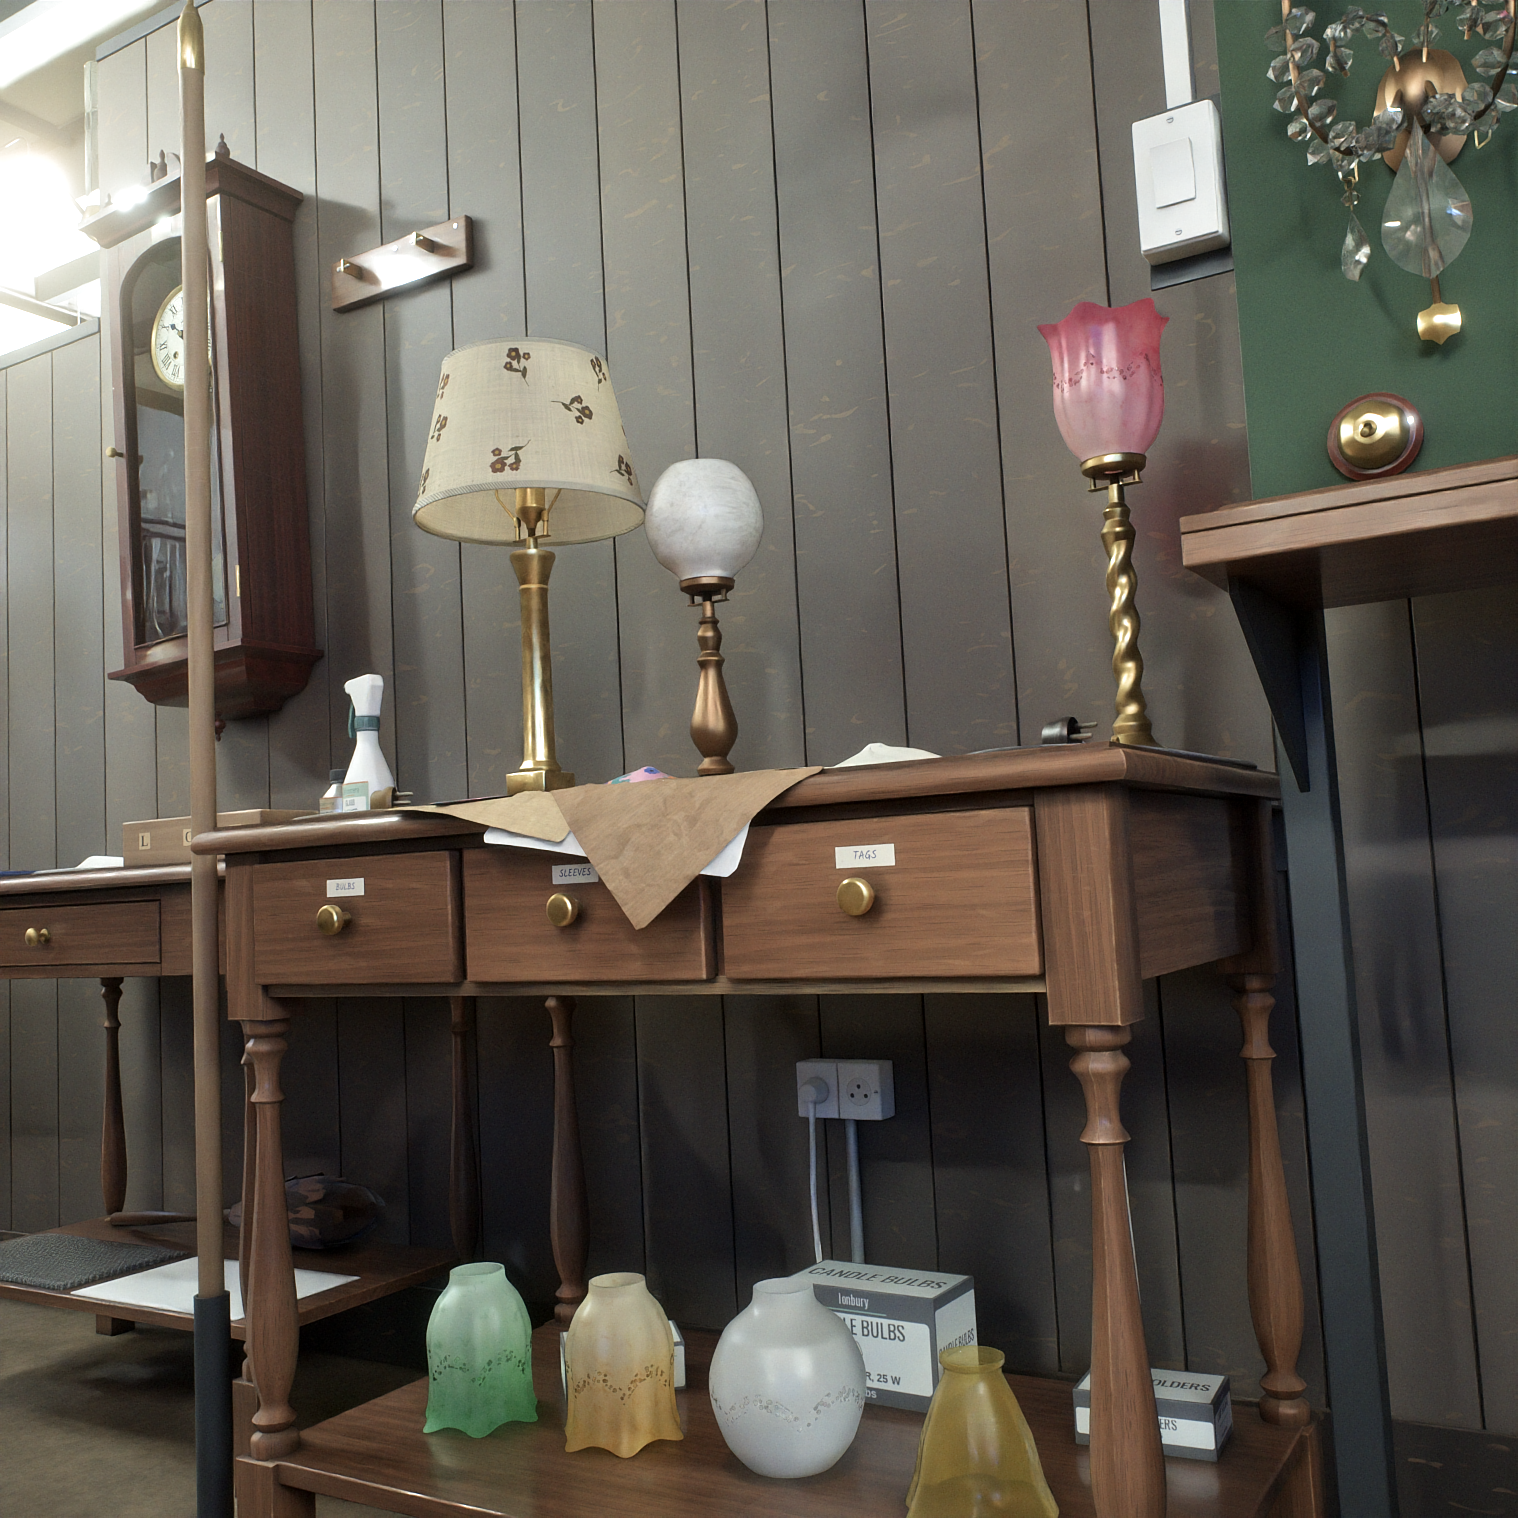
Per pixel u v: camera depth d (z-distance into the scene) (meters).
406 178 2.368
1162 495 1.696
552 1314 2.098
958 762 1.063
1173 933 1.191
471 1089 2.205
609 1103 2.069
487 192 2.273
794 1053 1.916
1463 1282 1.494
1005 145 1.820
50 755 2.798
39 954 2.046
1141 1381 1.006
